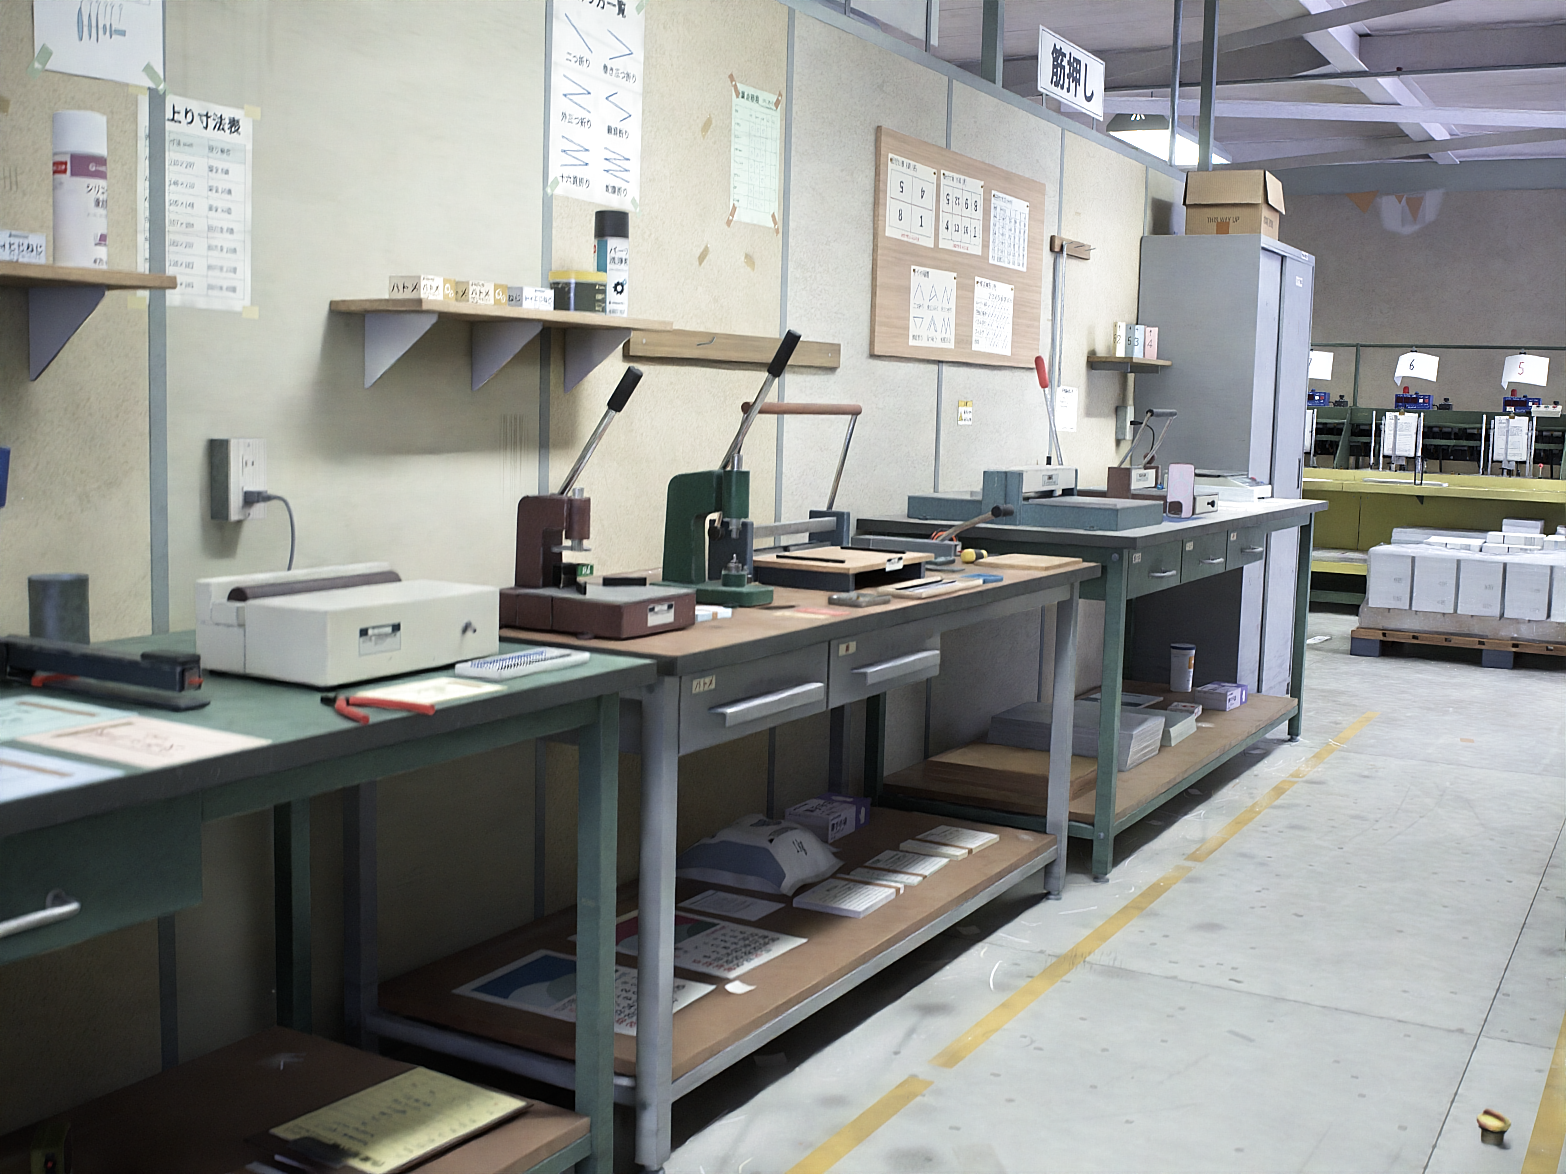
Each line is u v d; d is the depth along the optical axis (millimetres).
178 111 2357
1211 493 4961
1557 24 7661
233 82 2440
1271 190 6099
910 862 3635
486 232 2966
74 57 2197
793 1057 2957
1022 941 3636
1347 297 11283
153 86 2313
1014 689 5395
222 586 2062
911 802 4341
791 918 3238
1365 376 11269
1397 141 10995
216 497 2463
